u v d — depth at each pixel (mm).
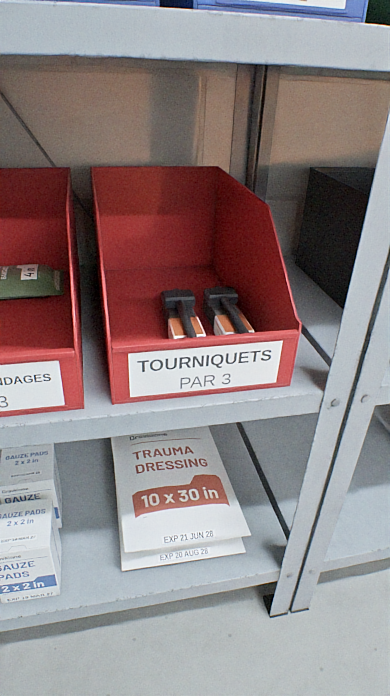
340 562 768
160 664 738
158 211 782
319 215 779
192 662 743
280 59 349
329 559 758
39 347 597
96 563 736
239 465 929
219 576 726
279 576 744
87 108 729
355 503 858
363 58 361
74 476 887
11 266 733
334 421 574
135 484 780
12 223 739
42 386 476
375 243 450
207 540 721
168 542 709
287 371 540
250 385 538
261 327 625
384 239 450
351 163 871
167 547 741
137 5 325
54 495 744
